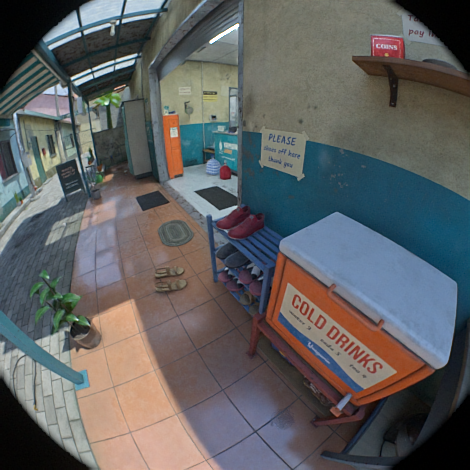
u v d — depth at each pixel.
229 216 1.131
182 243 1.908
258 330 0.804
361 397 0.391
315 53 0.514
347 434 0.530
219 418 0.681
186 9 0.951
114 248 1.825
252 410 0.722
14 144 2.741
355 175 0.629
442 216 0.388
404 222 0.517
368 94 0.451
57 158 6.896
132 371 0.844
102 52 1.602
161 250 1.825
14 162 2.861
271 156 0.966
